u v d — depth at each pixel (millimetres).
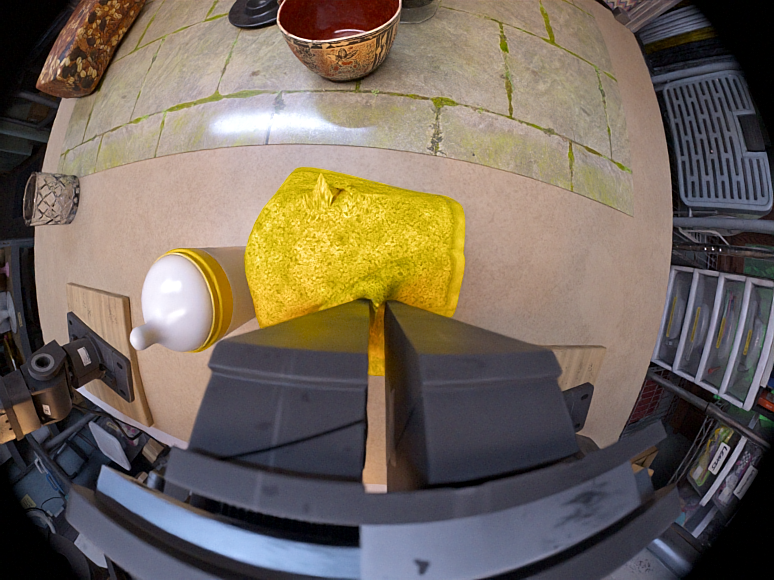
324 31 182
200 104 207
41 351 124
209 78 201
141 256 232
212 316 133
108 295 224
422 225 149
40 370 108
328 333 51
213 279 136
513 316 251
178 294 119
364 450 61
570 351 244
